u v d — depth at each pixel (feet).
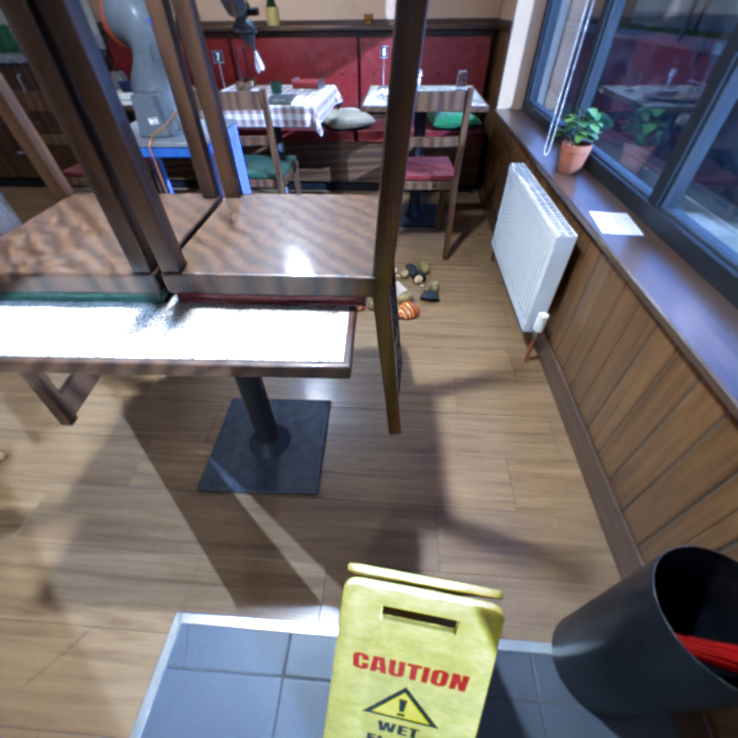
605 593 2.469
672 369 2.919
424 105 5.707
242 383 3.539
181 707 2.780
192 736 2.669
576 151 5.054
